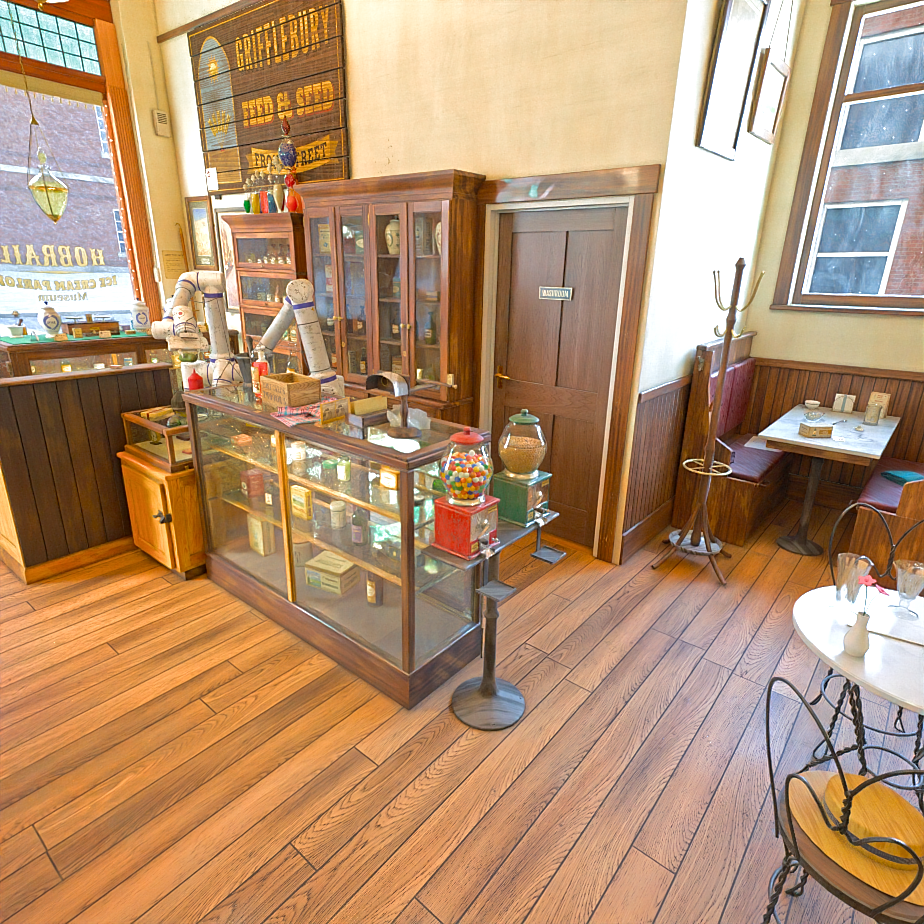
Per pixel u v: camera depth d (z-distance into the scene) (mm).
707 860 1819
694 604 3152
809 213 4201
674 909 1683
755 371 4564
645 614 3051
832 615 1753
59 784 2043
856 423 3879
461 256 3569
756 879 1771
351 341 4616
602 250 3258
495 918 1647
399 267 4111
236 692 2459
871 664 1545
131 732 2256
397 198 3667
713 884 1752
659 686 2537
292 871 1760
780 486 4390
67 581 3277
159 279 5742
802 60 3981
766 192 4197
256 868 1768
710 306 3824
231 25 4600
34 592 3171
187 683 2509
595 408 3489
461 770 2102
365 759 2141
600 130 3031
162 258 5710
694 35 2793
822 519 4252
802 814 1446
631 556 3639
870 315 4046
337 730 2268
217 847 1829
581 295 3397
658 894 1719
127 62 5198
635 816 1949
